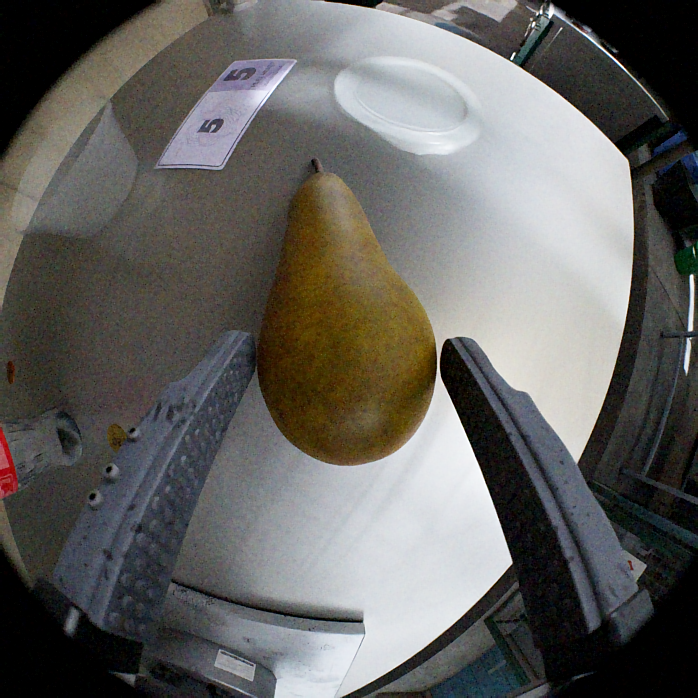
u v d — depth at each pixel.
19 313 0.136
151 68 0.137
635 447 1.102
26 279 0.136
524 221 0.157
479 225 0.156
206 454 0.061
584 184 0.161
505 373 0.158
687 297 1.140
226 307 0.149
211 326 0.149
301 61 0.147
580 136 0.161
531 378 0.159
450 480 0.157
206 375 0.069
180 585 0.147
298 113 0.149
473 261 0.156
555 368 0.160
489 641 1.081
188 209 0.147
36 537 0.136
